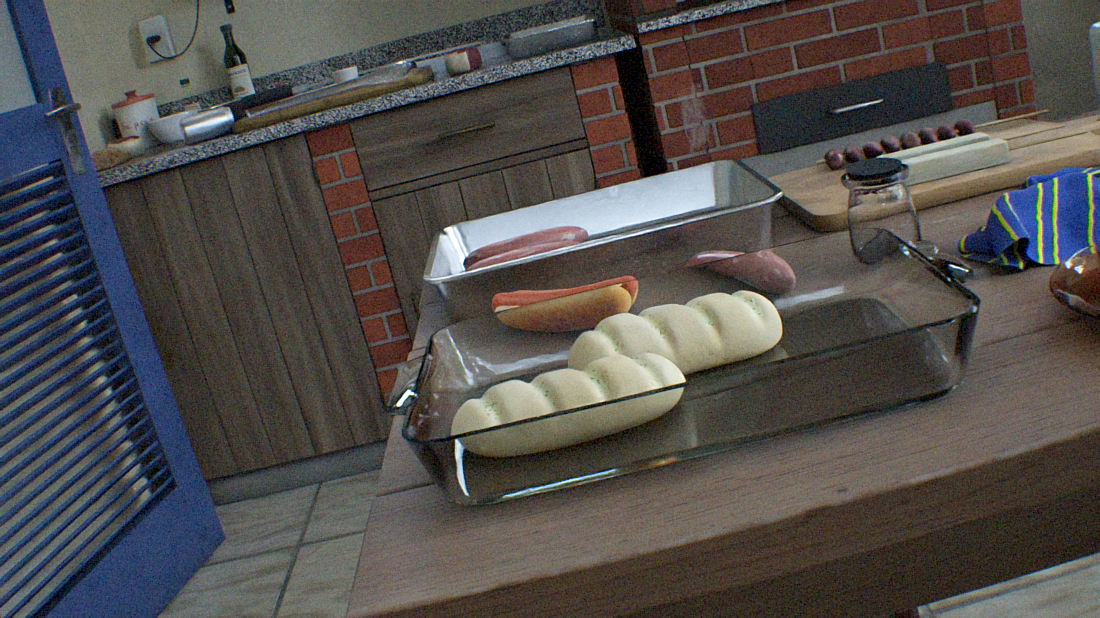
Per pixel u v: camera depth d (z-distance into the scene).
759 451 0.597
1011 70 2.402
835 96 2.394
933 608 1.600
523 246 1.089
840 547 0.532
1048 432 0.532
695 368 0.708
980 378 0.612
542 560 0.540
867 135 2.432
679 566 0.530
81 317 2.090
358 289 2.487
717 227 0.940
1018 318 0.679
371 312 2.504
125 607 2.044
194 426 2.560
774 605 0.613
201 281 2.463
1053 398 0.565
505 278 0.943
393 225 2.452
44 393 1.944
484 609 0.531
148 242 2.431
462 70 2.389
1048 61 3.022
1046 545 0.614
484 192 2.442
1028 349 0.632
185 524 2.297
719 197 1.143
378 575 0.564
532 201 2.453
